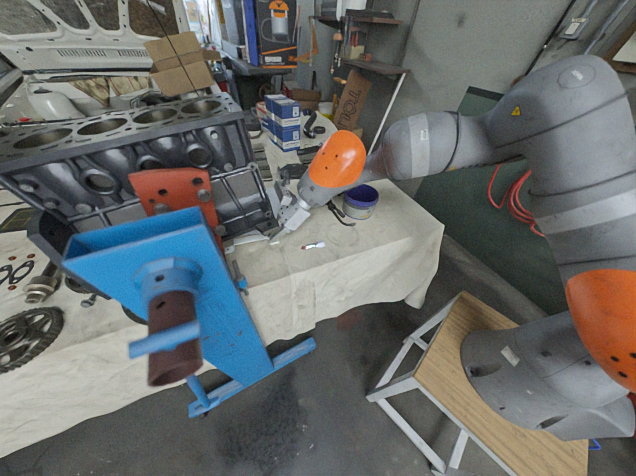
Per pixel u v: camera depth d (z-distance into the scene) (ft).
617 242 1.001
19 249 1.968
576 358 1.351
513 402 1.609
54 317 1.487
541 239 4.256
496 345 1.752
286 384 3.427
